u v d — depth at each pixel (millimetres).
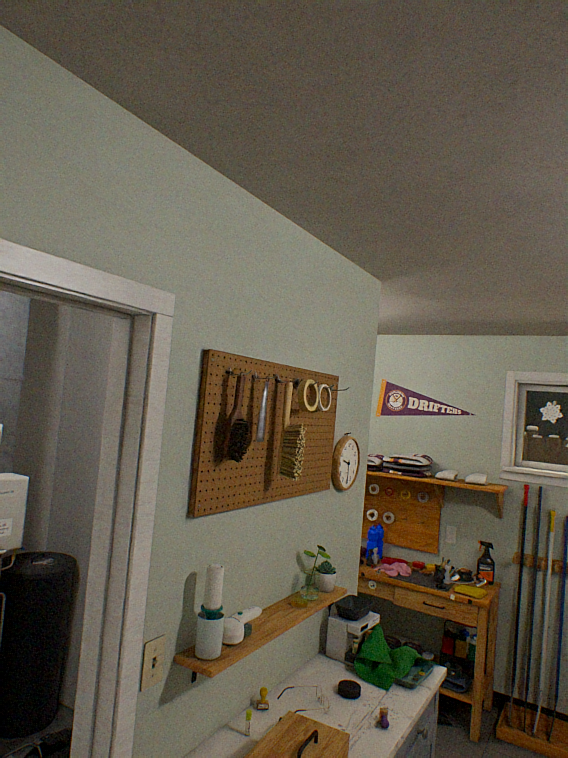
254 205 1569
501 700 3480
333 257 2027
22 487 2257
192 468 1390
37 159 978
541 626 3401
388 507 3952
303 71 964
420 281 2390
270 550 1742
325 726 1420
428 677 1959
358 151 1243
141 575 1237
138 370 1244
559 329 3262
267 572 1732
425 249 1927
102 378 3184
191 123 1180
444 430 3812
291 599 1784
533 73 915
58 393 3339
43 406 3255
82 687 1251
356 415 2289
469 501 3686
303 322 1854
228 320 1490
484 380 3701
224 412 1458
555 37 827
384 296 2758
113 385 1282
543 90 959
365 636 2112
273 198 1571
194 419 1387
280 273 1710
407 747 1738
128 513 1222
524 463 3625
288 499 1826
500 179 1324
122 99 1107
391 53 895
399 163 1285
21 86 945
